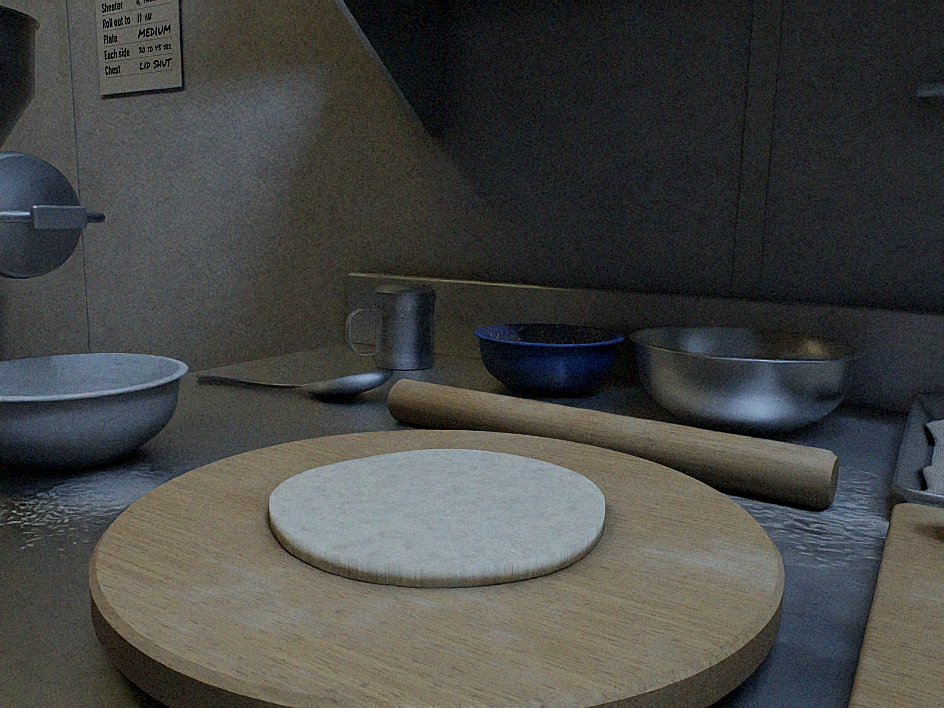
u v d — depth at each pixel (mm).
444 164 1033
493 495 393
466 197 1022
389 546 331
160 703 291
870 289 790
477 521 359
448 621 288
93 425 521
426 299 924
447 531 348
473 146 1006
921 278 765
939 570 361
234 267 1268
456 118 1014
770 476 504
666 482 445
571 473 431
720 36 832
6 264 567
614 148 909
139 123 1342
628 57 886
